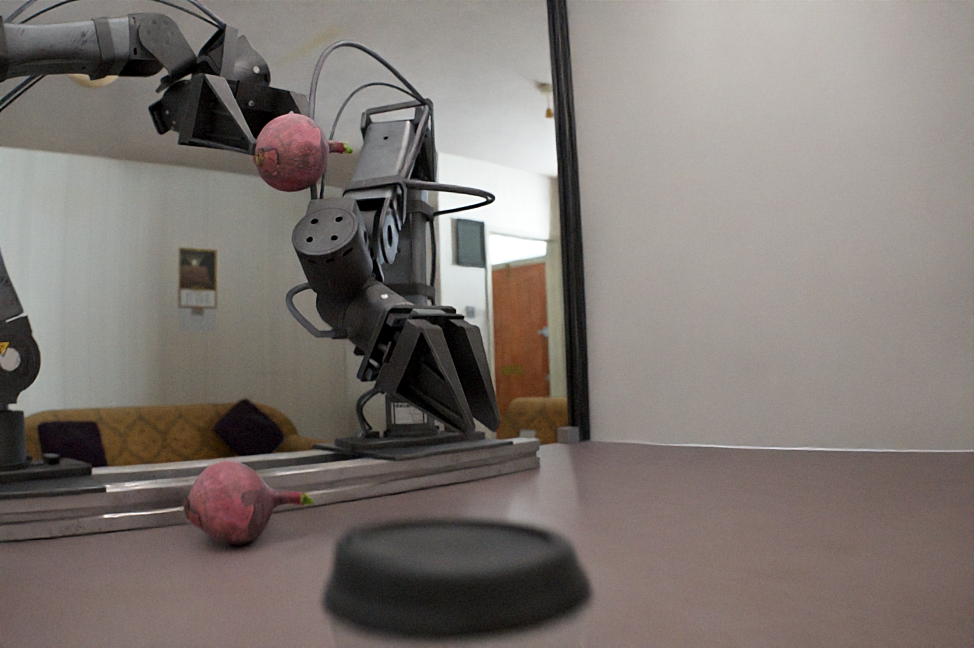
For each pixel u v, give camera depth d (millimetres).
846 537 494
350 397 5695
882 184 895
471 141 4724
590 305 1287
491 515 680
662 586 432
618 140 1242
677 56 1147
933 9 817
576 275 1281
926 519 508
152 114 719
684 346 1141
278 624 380
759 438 1036
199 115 627
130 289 4561
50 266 4165
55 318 4174
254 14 2731
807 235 984
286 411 5359
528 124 4399
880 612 334
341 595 151
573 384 1283
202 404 4580
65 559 481
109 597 404
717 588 417
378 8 2784
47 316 4136
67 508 555
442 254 4912
